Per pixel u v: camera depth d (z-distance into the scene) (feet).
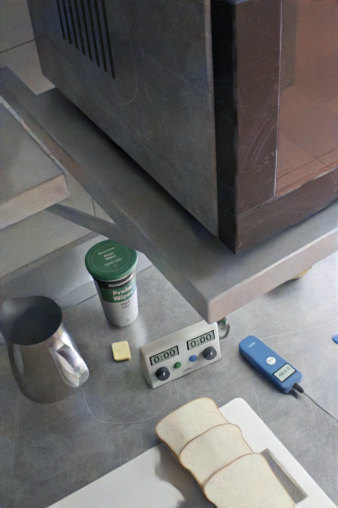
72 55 2.442
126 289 3.699
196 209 2.135
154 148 2.196
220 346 3.807
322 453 3.307
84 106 2.581
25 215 2.359
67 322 3.991
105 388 3.660
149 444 3.410
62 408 3.586
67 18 2.318
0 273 3.801
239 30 1.515
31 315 3.608
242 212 1.933
